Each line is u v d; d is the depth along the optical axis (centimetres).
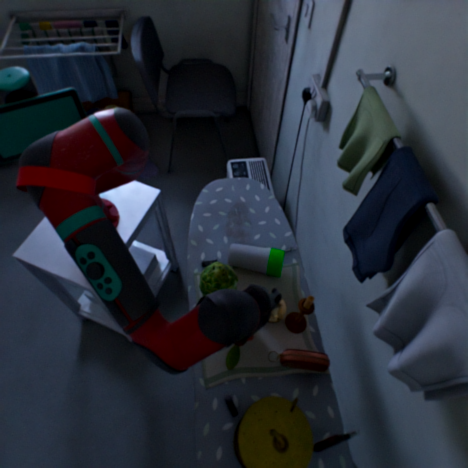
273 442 55.6
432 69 64.6
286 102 166.3
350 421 120.3
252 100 259.5
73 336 178.4
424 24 65.7
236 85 263.2
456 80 59.0
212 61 229.3
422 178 59.9
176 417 160.0
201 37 229.8
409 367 62.0
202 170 241.2
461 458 65.9
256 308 64.5
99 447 153.0
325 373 88.7
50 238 128.0
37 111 88.0
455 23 58.2
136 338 61.3
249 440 57.4
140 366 171.5
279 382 87.3
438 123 64.3
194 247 107.5
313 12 121.5
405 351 64.6
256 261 98.1
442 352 54.1
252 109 262.8
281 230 111.7
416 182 60.0
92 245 60.5
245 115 273.0
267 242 109.1
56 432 155.7
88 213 61.9
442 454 71.5
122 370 170.3
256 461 55.9
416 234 73.8
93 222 61.8
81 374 168.8
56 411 160.1
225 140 257.5
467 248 59.8
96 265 59.7
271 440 56.9
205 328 58.3
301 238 161.0
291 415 59.5
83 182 63.0
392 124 68.0
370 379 101.9
